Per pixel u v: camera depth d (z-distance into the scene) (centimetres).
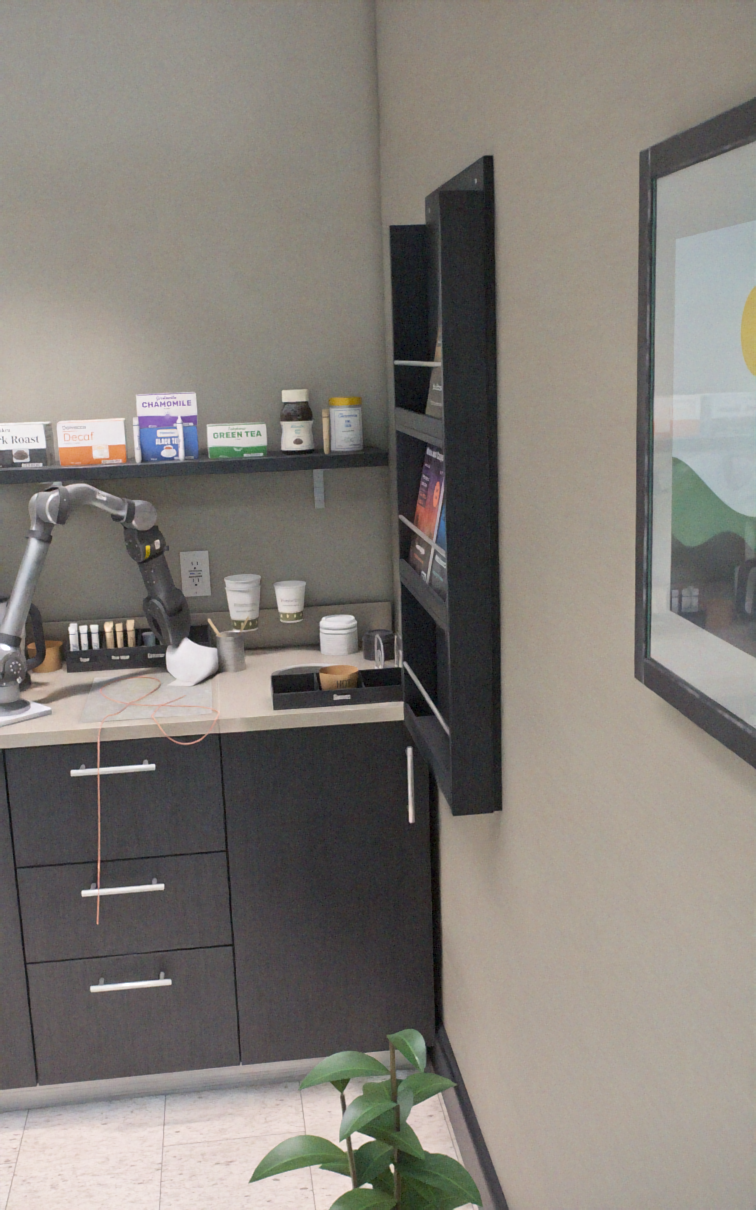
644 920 135.3
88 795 255.4
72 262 290.2
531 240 164.1
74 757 253.4
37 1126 270.5
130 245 291.1
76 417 297.6
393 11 261.4
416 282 232.6
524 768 186.4
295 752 259.1
